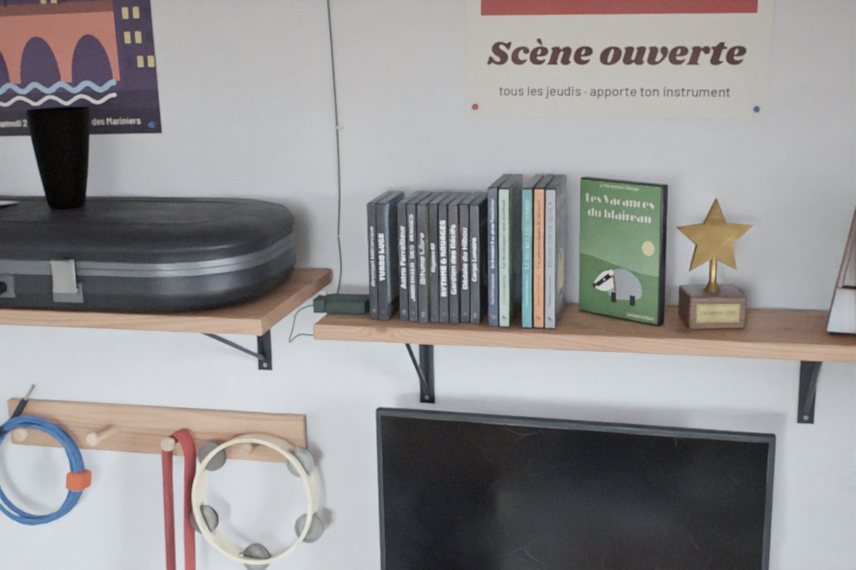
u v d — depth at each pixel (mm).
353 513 1884
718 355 1495
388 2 1678
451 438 1667
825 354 1463
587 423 1611
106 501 1989
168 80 1784
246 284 1541
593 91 1638
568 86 1645
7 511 1945
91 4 1783
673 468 1590
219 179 1803
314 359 1836
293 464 1804
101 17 1784
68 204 1691
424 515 1707
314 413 1858
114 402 1939
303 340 1833
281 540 1927
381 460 1706
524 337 1549
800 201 1609
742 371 1683
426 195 1647
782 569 1738
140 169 1830
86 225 1559
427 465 1687
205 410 1889
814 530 1713
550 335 1541
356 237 1772
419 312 1607
